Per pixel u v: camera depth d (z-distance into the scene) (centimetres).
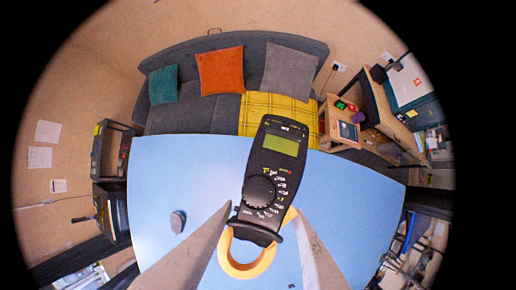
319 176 34.7
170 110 95.8
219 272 44.7
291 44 37.5
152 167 47.0
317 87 84.2
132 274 123.9
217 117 87.9
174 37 43.1
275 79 60.5
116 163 111.9
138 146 48.5
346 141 57.9
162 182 46.3
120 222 87.1
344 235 33.4
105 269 82.1
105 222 71.9
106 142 89.2
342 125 55.6
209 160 41.6
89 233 71.1
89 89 39.1
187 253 6.4
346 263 33.0
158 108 98.5
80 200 62.8
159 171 46.3
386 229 26.6
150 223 50.0
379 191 28.1
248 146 38.7
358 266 31.1
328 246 35.1
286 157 10.9
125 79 76.4
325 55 34.4
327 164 33.8
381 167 88.4
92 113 57.0
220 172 41.1
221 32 41.8
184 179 44.0
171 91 81.7
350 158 102.3
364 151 95.4
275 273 40.0
